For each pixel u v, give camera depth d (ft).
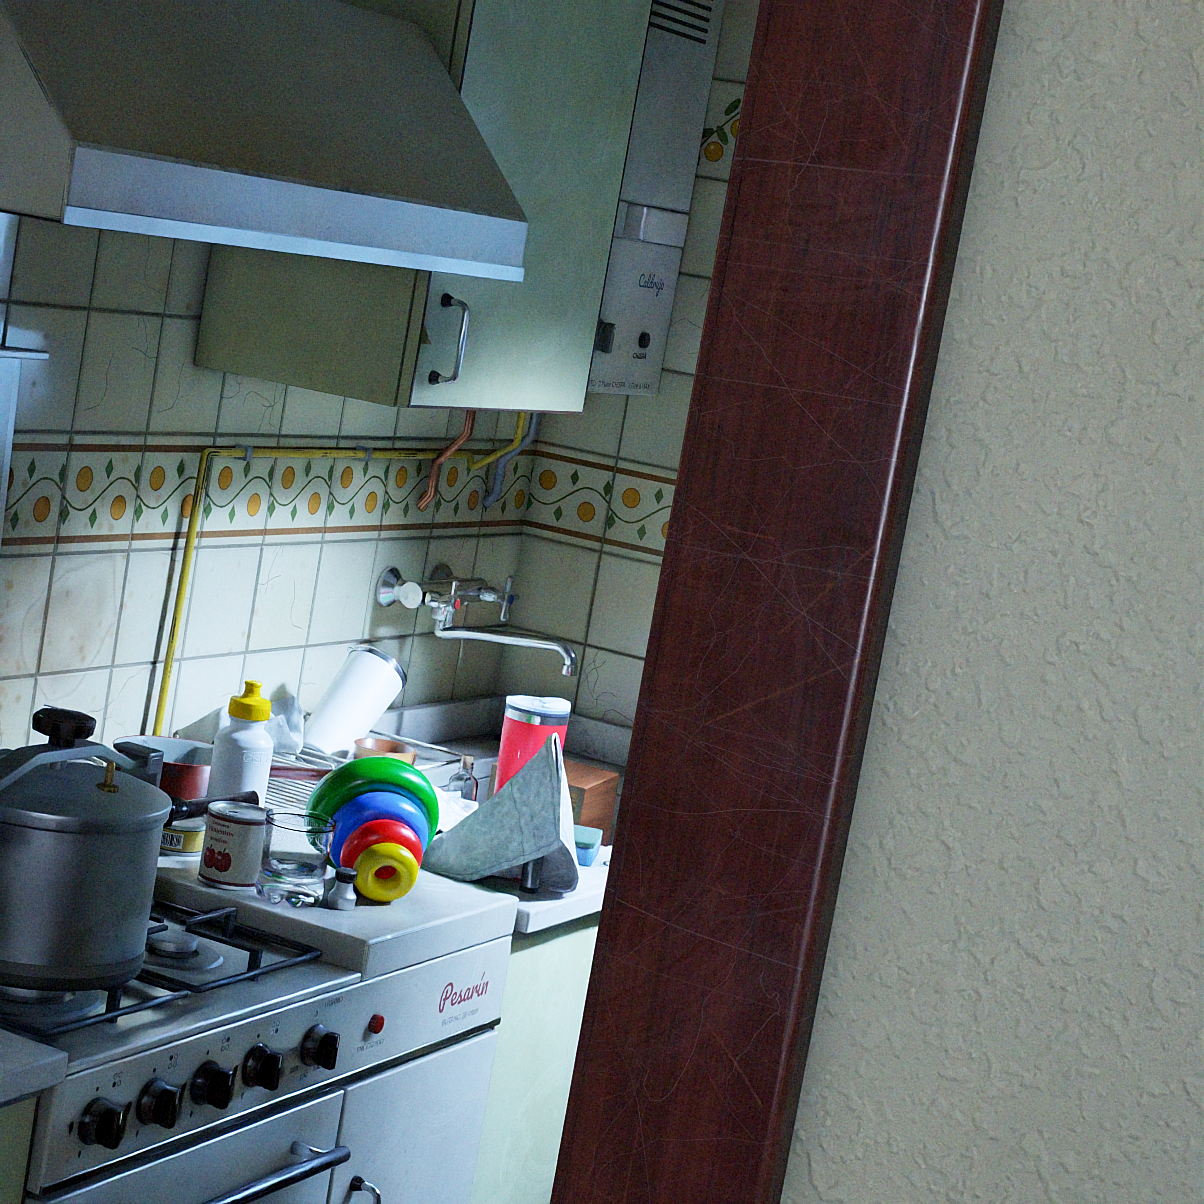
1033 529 2.540
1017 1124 2.572
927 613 2.590
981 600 2.565
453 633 13.327
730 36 13.718
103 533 11.126
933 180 2.522
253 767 10.705
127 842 8.633
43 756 8.666
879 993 2.628
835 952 2.646
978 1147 2.590
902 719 2.605
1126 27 2.480
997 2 2.514
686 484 2.667
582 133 11.794
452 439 13.512
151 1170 8.814
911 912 2.610
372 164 9.741
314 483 12.464
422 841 10.507
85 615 11.136
